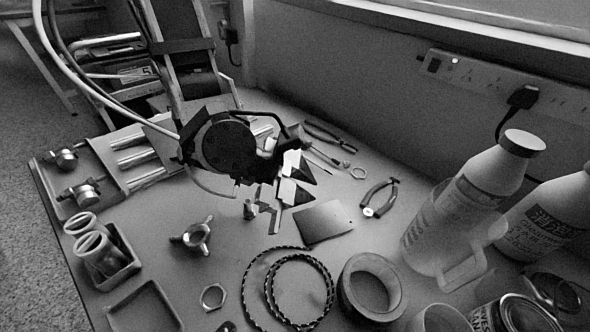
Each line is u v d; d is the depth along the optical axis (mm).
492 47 435
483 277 422
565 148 445
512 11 478
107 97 249
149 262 406
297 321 356
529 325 276
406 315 371
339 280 377
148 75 508
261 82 983
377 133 714
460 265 436
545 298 388
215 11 964
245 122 326
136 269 387
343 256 435
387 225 490
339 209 503
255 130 673
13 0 1680
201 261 413
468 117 529
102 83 1169
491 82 449
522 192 528
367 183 574
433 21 490
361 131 752
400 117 639
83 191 463
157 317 347
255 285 390
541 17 456
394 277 369
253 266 412
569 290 400
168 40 304
